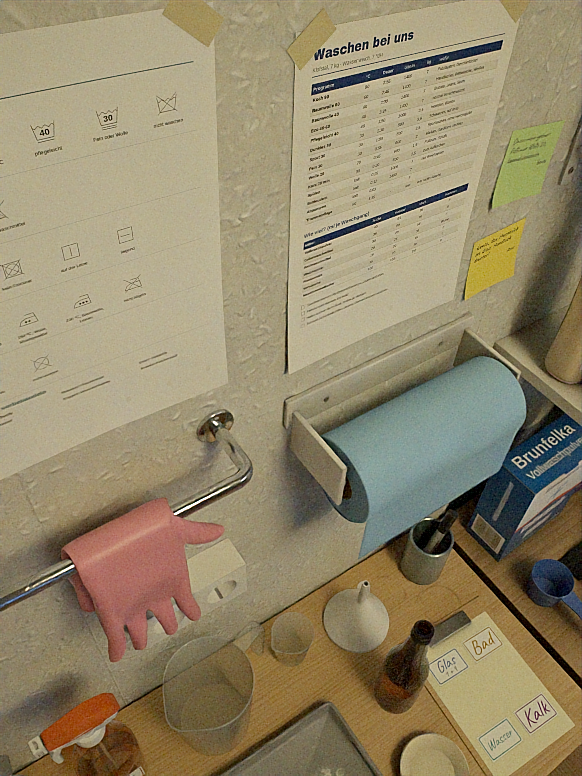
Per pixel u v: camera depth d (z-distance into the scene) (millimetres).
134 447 557
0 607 470
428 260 627
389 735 882
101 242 410
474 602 1018
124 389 502
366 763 849
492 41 491
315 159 467
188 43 359
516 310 812
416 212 572
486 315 774
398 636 979
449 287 674
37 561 580
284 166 456
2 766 620
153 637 718
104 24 328
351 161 488
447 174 563
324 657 953
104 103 354
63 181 369
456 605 1017
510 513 991
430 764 854
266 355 581
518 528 1001
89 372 472
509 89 540
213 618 880
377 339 669
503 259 710
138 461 573
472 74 502
